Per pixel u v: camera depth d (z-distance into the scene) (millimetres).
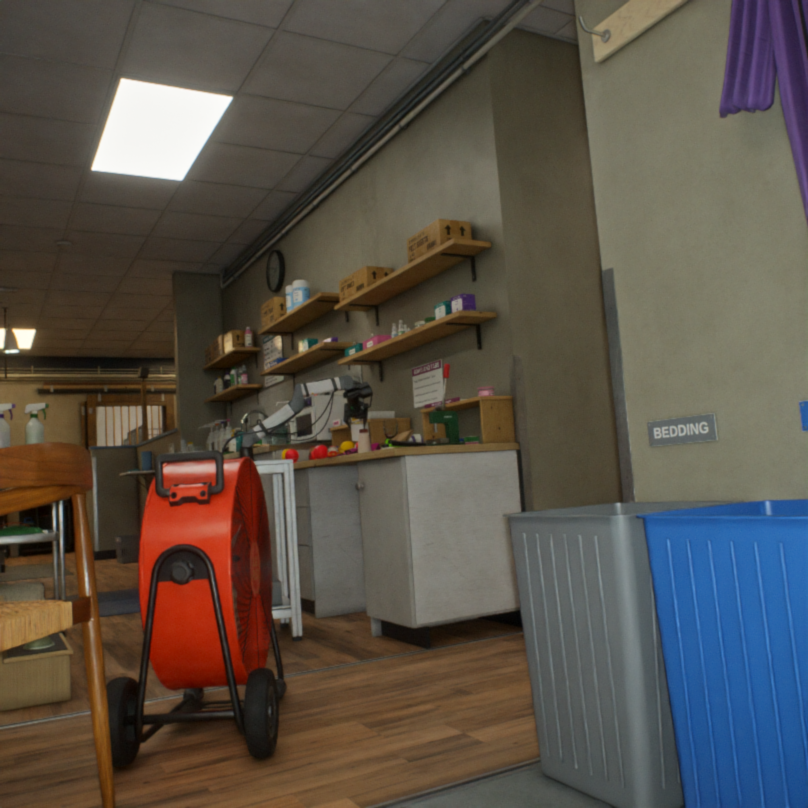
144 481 8554
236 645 1966
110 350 10691
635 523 1441
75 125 4232
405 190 4164
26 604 1600
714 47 1686
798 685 1109
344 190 4855
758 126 1594
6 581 6772
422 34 3602
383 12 3409
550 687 1617
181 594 1937
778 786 1149
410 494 3035
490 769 1711
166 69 3742
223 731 2114
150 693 2576
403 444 3188
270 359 6075
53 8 3201
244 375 6292
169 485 2086
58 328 9126
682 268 1776
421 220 4018
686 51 1754
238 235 6275
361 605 3990
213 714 1899
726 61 1539
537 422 3358
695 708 1285
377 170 4453
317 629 3563
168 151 4615
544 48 3655
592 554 1489
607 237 1988
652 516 1336
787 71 1435
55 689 2530
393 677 2590
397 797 1592
